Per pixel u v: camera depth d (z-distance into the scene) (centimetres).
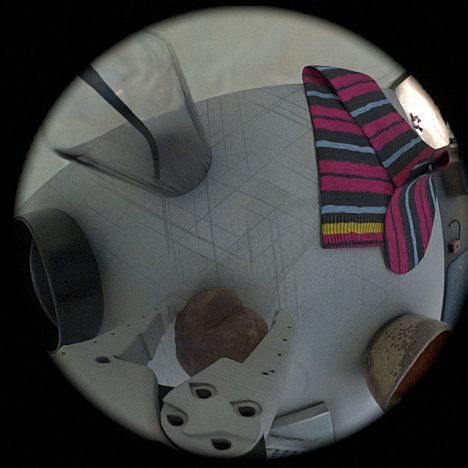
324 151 11.8
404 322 10.2
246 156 12.0
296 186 12.0
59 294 7.1
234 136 11.9
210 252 12.1
